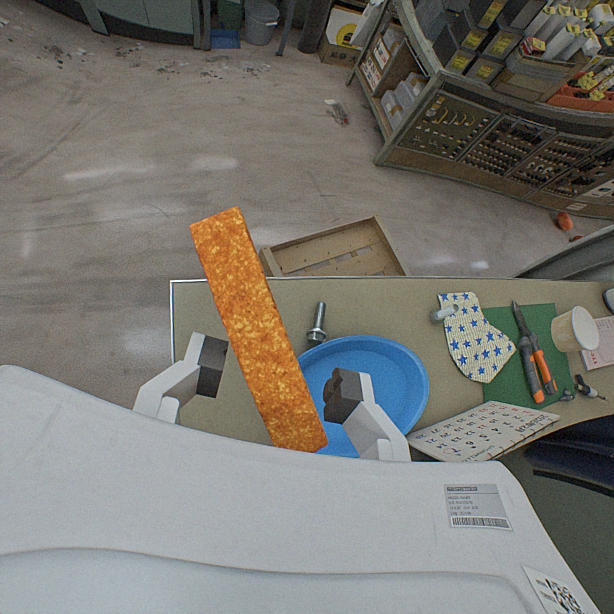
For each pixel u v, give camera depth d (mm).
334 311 424
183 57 1733
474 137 1458
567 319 493
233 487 76
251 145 1600
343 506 80
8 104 1333
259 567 60
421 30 1164
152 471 71
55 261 1184
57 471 60
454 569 71
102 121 1440
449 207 1829
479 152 1586
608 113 1384
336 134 1772
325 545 69
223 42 1869
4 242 1137
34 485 57
